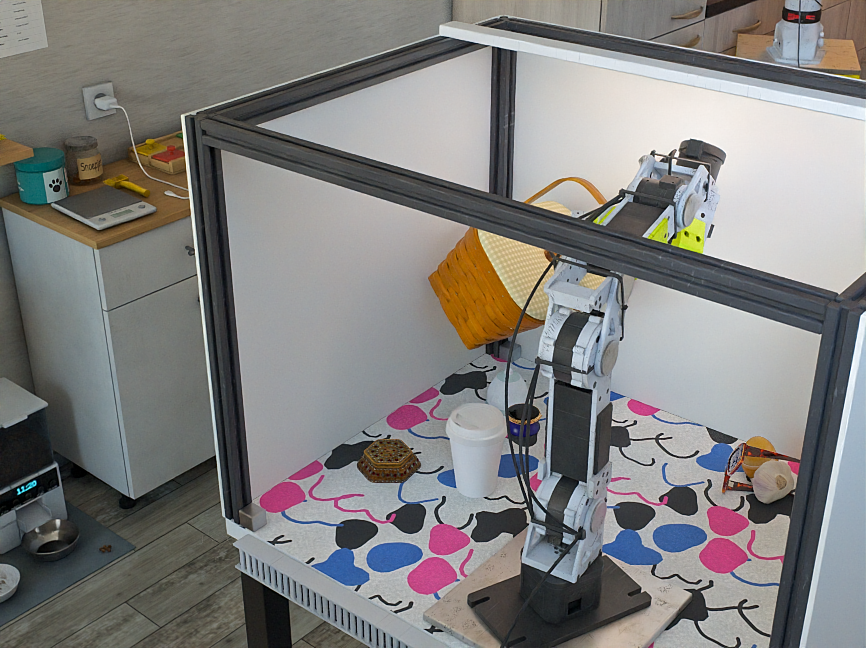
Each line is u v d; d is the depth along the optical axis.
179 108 3.159
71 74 2.881
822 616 1.178
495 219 1.222
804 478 1.091
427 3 3.777
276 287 1.695
